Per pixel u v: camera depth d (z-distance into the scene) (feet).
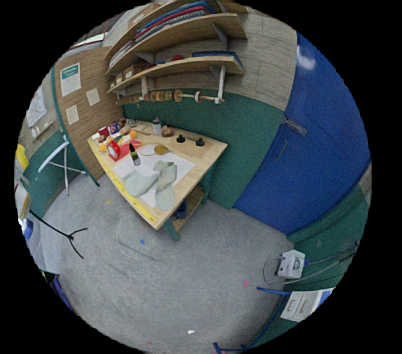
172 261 2.560
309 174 1.466
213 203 4.120
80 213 2.972
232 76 1.251
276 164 1.997
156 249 2.774
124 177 1.356
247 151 2.128
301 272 1.160
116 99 3.035
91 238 2.427
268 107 1.285
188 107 2.231
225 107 1.781
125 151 1.899
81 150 2.704
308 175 1.496
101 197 3.812
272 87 0.989
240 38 0.526
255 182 2.699
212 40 0.774
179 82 1.842
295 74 0.556
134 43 0.787
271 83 0.948
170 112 2.611
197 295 1.793
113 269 1.937
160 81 2.014
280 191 2.288
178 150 1.942
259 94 1.227
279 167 1.981
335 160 0.758
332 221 1.004
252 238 3.082
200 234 3.248
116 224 3.122
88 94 1.766
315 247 1.323
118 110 3.458
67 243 1.709
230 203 3.623
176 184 1.379
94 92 1.945
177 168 1.589
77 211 2.980
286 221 2.634
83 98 1.678
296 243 2.477
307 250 1.632
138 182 1.327
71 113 1.548
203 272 2.354
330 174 0.978
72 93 1.094
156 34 0.517
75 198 3.417
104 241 2.541
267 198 2.713
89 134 2.776
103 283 1.393
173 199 1.211
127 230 3.057
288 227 2.690
